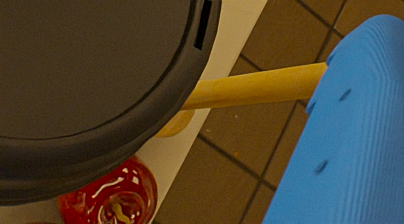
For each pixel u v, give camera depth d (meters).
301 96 0.155
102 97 0.112
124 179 0.200
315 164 0.071
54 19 0.110
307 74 0.151
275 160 1.371
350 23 1.504
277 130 1.381
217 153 1.311
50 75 0.109
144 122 0.112
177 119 0.208
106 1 0.114
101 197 0.197
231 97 0.174
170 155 0.234
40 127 0.107
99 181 0.198
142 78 0.115
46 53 0.109
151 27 0.117
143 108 0.112
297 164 0.075
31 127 0.106
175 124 0.207
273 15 1.410
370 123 0.069
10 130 0.105
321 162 0.070
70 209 0.198
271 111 1.379
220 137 1.318
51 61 0.109
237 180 1.325
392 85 0.074
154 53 0.117
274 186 1.364
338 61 0.087
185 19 0.120
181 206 1.264
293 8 1.436
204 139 1.303
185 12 0.120
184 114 0.209
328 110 0.078
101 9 0.114
